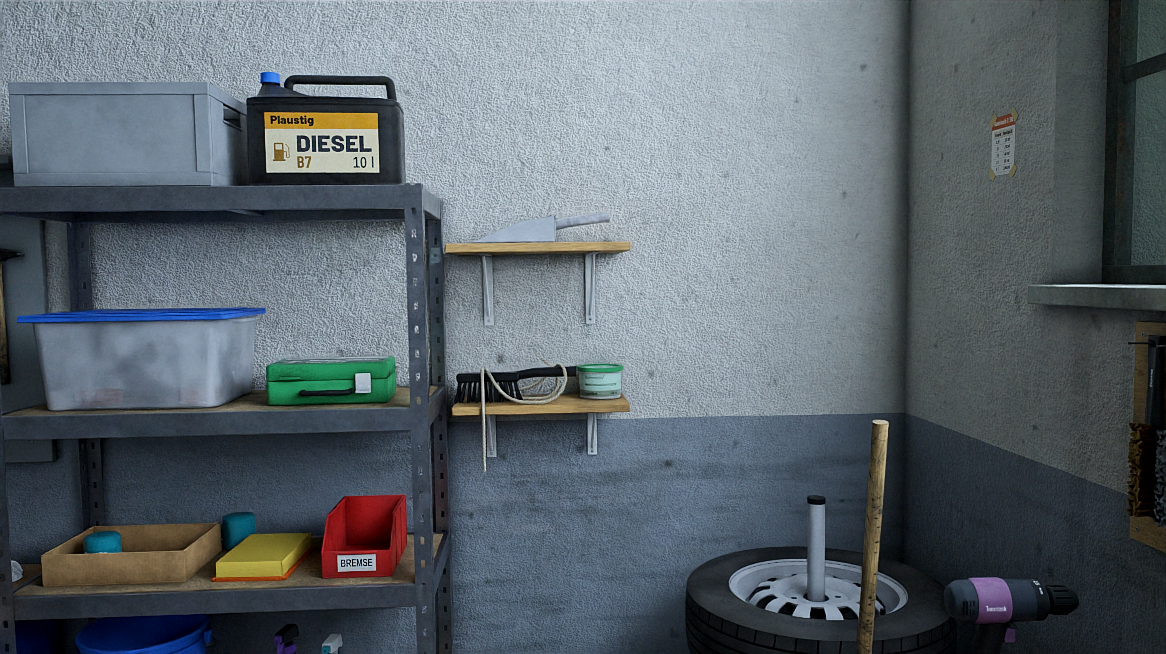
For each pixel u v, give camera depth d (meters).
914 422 2.254
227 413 1.817
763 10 2.223
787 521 2.315
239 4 2.145
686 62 2.220
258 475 2.228
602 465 2.275
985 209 1.878
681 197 2.241
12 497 2.197
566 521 2.280
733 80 2.230
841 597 1.965
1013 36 1.755
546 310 2.240
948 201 2.048
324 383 1.901
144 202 1.778
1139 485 1.331
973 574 1.959
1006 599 1.315
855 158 2.260
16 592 1.852
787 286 2.272
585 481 2.275
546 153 2.213
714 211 2.248
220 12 2.143
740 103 2.234
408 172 2.199
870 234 2.277
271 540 2.063
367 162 1.911
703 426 2.286
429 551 1.859
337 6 2.161
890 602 1.969
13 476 2.193
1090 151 1.628
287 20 2.155
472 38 2.182
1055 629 1.647
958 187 1.997
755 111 2.237
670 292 2.258
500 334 2.237
